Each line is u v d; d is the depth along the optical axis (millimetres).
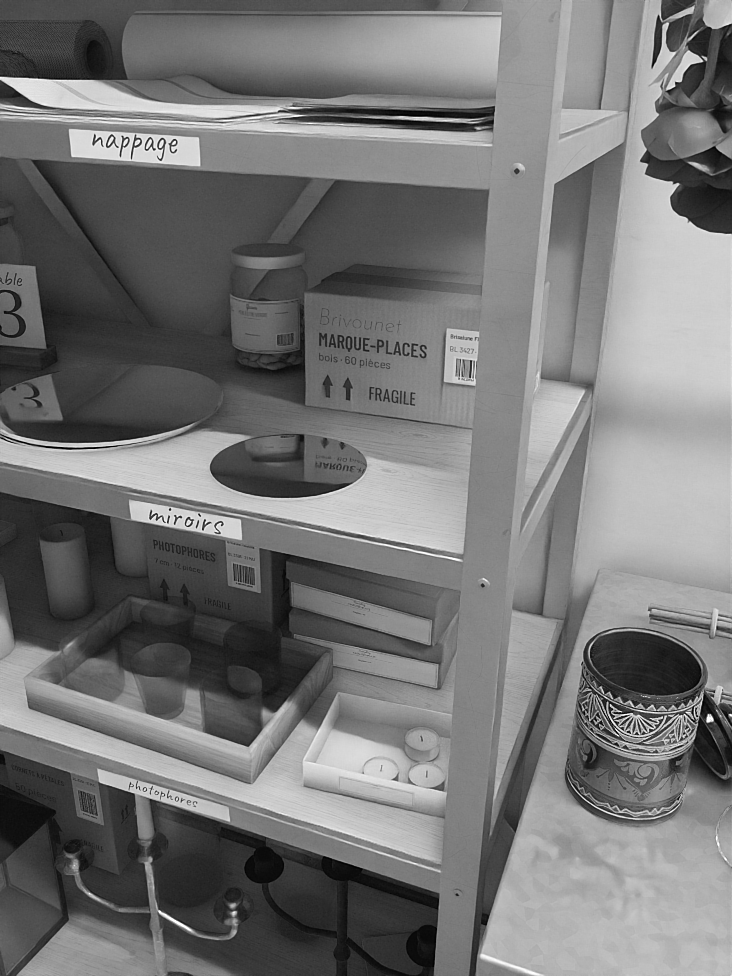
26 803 1412
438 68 915
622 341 1102
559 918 714
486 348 642
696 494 1143
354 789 940
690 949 691
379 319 956
